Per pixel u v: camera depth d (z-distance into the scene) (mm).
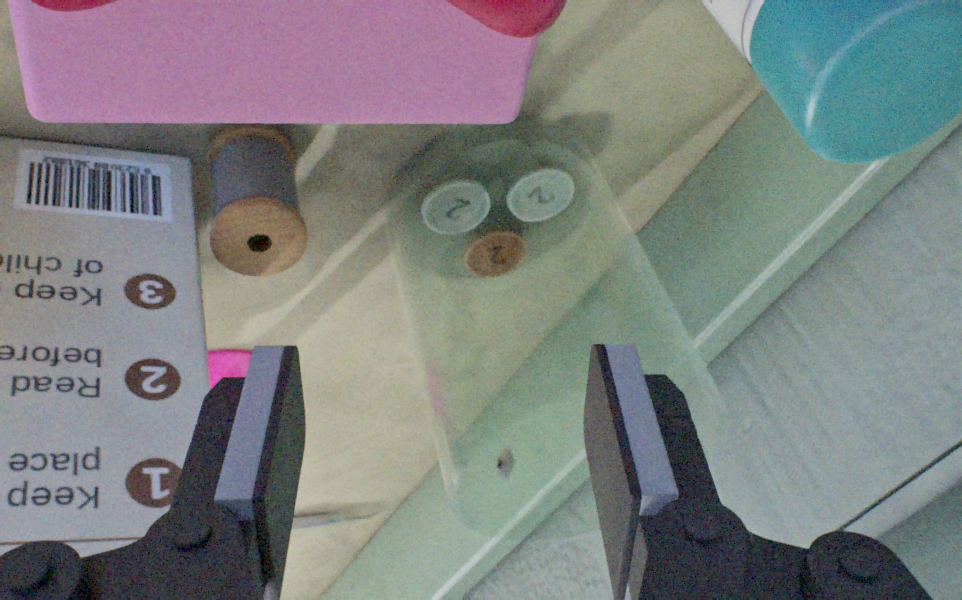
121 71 178
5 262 248
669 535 121
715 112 343
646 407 144
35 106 179
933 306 288
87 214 269
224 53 180
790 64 209
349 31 183
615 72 318
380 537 506
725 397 349
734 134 346
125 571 121
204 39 177
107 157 288
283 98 191
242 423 139
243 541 119
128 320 248
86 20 169
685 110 339
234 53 181
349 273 359
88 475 214
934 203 294
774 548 126
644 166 355
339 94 193
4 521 200
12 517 202
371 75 192
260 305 361
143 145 295
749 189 335
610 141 341
